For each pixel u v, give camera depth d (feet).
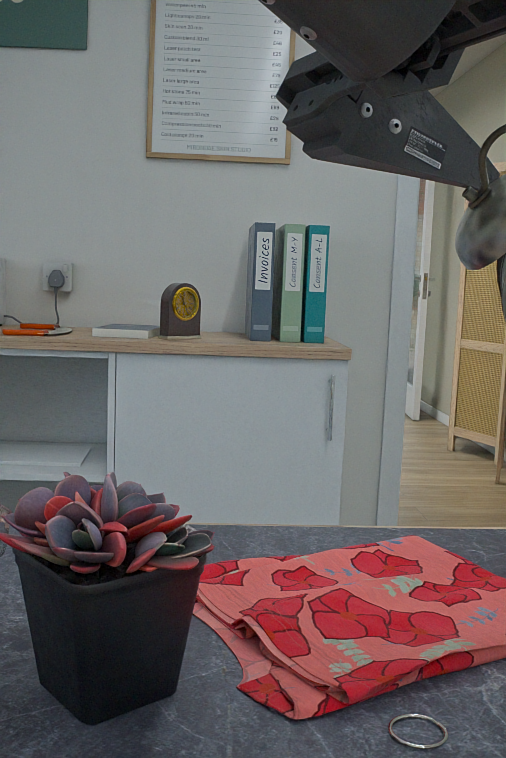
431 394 19.044
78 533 1.165
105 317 7.677
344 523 8.119
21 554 1.284
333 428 6.547
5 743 1.172
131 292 7.660
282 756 1.174
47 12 7.212
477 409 14.291
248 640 1.551
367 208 7.698
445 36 0.835
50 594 1.228
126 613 1.214
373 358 7.904
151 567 1.178
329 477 6.602
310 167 7.609
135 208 7.555
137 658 1.254
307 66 1.032
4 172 7.428
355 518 8.119
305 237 6.888
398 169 1.059
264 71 7.414
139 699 1.281
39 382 7.648
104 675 1.216
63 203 7.504
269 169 7.587
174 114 7.415
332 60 0.840
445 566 1.891
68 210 7.516
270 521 6.620
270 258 6.665
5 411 7.664
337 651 1.467
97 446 7.607
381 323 7.862
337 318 7.826
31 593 1.291
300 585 1.774
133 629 1.232
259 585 1.772
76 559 1.176
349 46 0.796
